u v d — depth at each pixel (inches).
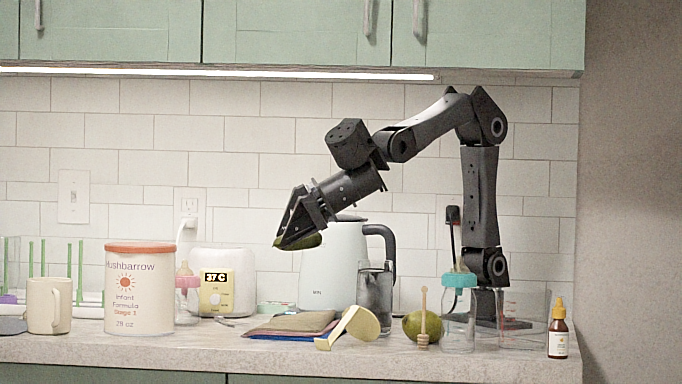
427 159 121.12
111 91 124.03
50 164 124.92
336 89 121.77
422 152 121.14
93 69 113.65
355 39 108.78
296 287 122.86
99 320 112.58
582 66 106.91
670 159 118.94
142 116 123.80
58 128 124.71
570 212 119.92
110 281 105.09
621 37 119.00
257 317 116.74
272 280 123.07
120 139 124.11
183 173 123.59
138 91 123.75
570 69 107.02
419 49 108.25
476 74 116.24
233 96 122.81
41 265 121.95
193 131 123.34
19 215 125.44
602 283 120.01
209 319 114.82
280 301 121.70
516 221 120.47
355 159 101.14
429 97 120.89
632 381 120.05
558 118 119.72
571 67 107.00
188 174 123.54
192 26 110.19
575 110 119.53
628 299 119.81
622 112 119.24
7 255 121.28
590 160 119.71
